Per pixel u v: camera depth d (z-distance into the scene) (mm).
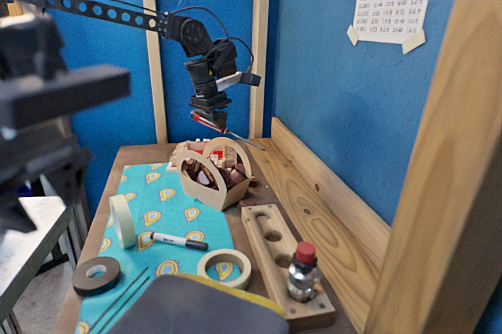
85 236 1366
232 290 488
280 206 850
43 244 727
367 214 674
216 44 773
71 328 508
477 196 296
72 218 883
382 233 628
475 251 332
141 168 1033
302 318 498
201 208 829
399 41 571
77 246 924
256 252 647
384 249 625
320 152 926
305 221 791
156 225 758
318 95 912
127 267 630
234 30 1229
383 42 617
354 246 709
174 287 458
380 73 633
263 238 667
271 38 1306
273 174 1022
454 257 328
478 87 283
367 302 570
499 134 270
